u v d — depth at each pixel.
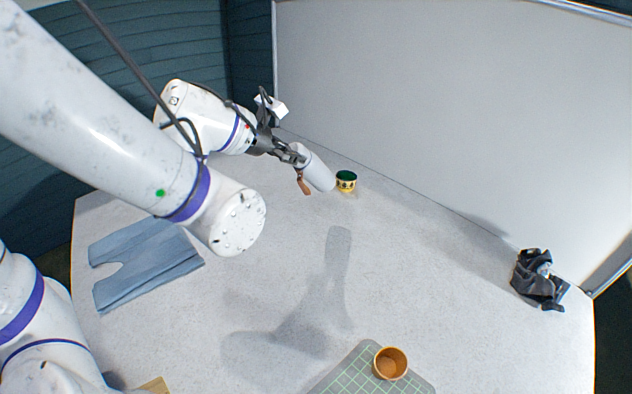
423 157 0.871
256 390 0.378
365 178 1.041
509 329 0.431
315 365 0.427
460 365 0.388
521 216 0.624
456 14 0.541
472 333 0.447
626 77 0.231
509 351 0.382
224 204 0.260
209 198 0.262
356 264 0.657
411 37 0.697
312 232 0.765
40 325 0.188
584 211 0.430
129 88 1.464
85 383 0.170
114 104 0.152
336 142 1.217
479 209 0.753
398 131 0.914
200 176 0.247
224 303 0.547
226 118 0.374
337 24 0.896
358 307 0.543
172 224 0.772
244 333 0.485
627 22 0.175
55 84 0.101
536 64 0.427
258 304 0.550
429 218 0.816
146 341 0.436
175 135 0.332
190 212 0.249
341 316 0.525
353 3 0.790
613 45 0.229
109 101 0.147
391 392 0.364
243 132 0.405
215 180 0.279
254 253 0.689
